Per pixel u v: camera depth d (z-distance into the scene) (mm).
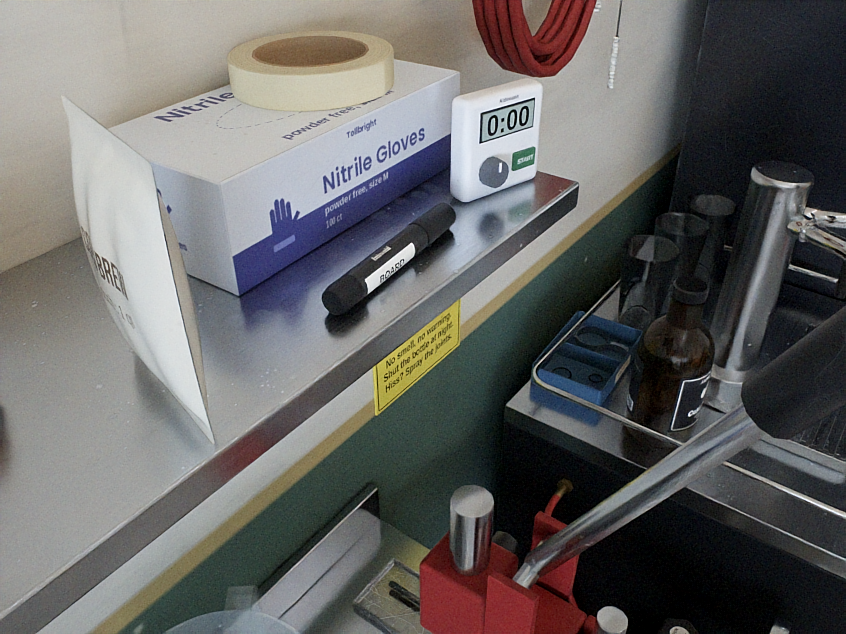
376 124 486
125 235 278
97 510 300
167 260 278
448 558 465
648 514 985
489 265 482
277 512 810
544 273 1194
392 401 926
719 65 1219
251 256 428
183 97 530
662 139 1456
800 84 1157
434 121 542
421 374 964
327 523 906
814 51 1122
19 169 451
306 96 474
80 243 487
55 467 320
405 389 943
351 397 852
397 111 501
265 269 442
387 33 686
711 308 1251
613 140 1242
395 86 521
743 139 1253
